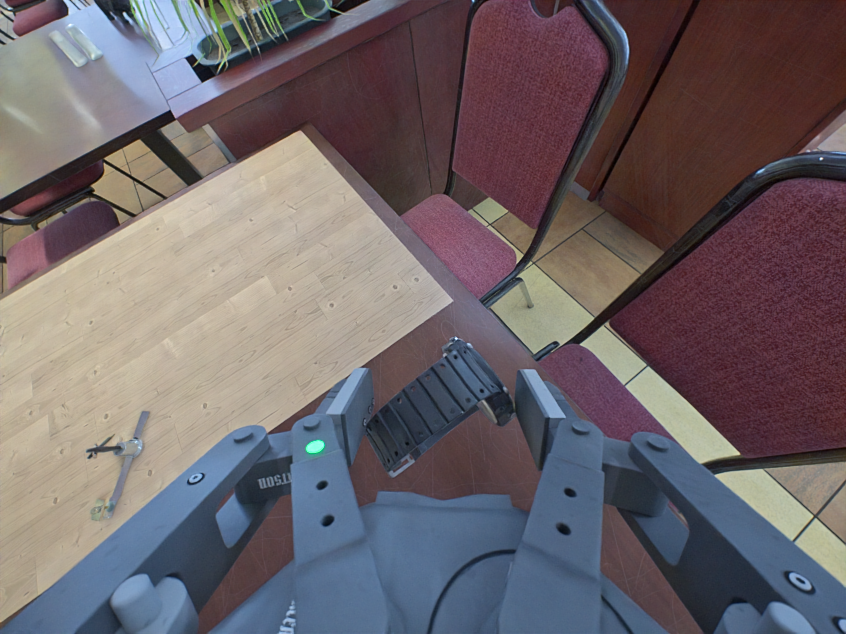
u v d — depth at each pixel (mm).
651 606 296
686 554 63
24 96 967
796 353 399
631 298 592
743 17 719
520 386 123
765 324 415
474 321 444
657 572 306
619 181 1247
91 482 414
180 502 64
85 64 1006
